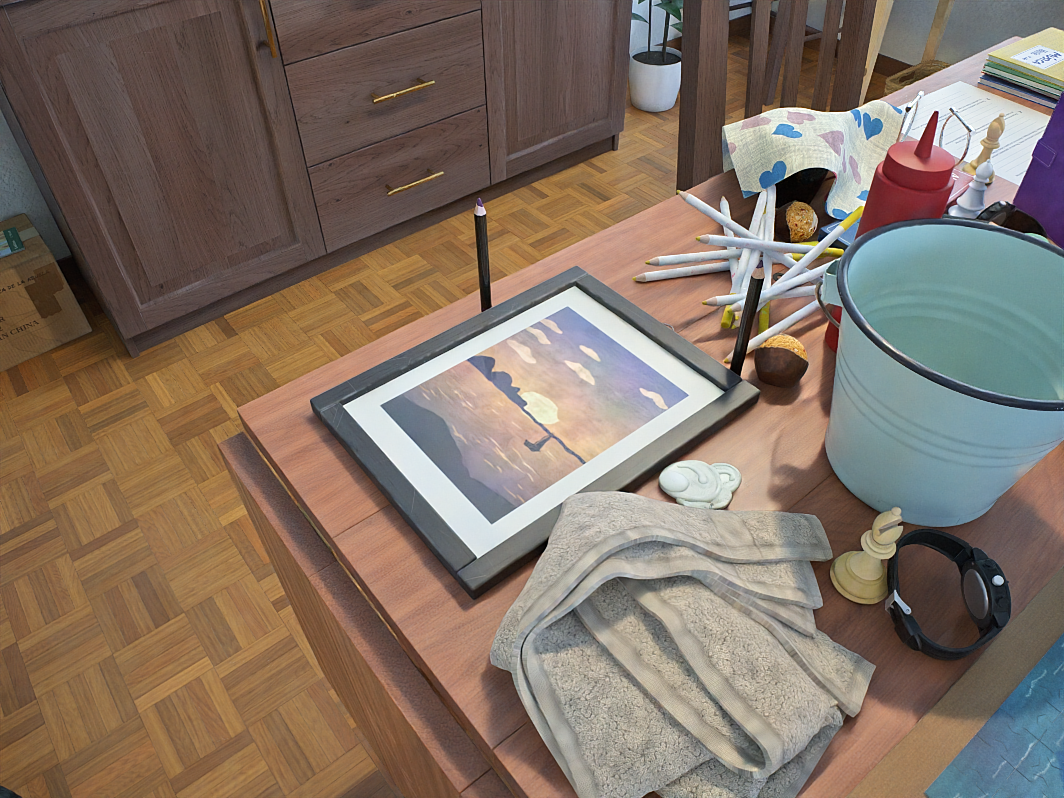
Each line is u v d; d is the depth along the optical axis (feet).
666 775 1.262
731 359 2.097
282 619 4.308
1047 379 1.671
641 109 8.782
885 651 1.505
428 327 2.235
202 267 5.782
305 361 5.839
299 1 5.122
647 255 2.473
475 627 1.561
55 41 4.360
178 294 5.774
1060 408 1.286
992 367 1.803
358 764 3.740
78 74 4.523
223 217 5.662
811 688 1.328
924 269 1.761
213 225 5.646
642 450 1.829
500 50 6.392
